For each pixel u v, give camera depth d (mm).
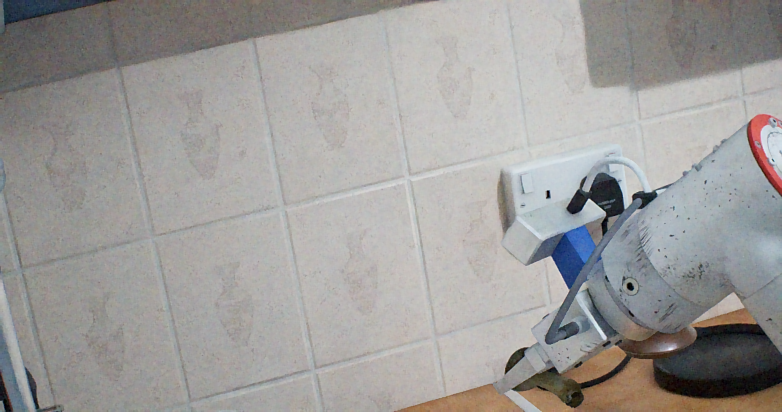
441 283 1674
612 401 1608
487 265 1688
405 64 1610
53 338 1547
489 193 1671
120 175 1536
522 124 1667
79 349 1558
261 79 1563
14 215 1509
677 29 1706
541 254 947
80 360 1560
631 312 906
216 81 1548
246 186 1581
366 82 1600
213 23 1535
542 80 1664
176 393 1601
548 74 1665
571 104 1681
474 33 1628
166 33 1522
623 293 905
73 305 1547
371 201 1628
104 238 1543
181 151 1551
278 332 1624
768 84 1759
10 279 1520
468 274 1682
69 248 1534
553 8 1651
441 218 1658
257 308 1611
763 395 1546
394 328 1667
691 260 872
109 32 1503
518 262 1699
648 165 1728
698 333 1710
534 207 1654
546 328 944
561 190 1660
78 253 1538
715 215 855
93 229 1538
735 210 846
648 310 901
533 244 934
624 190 1686
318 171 1603
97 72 1507
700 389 1568
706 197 860
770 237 843
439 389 1700
